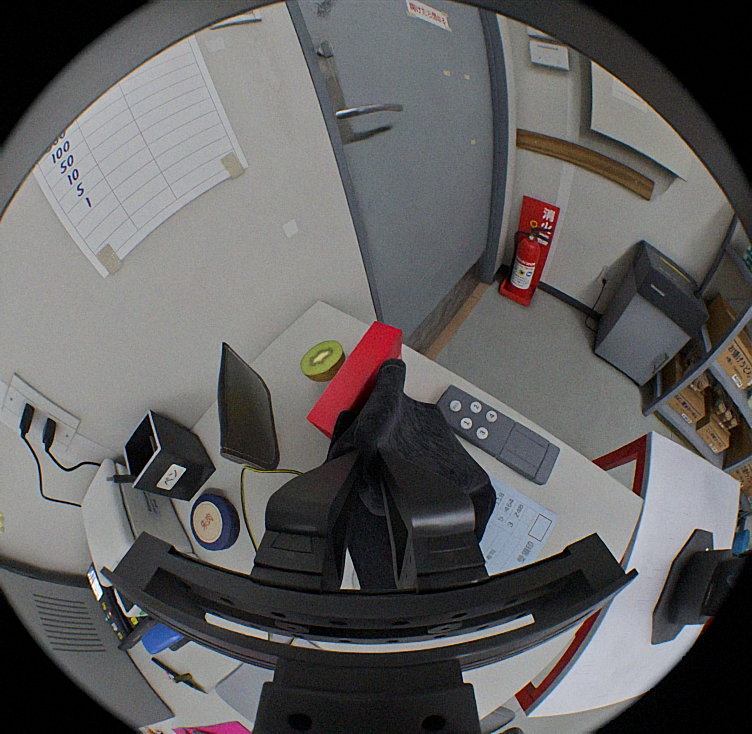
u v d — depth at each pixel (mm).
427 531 59
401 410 196
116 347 193
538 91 383
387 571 184
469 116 478
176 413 302
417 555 53
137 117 74
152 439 249
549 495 196
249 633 160
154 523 198
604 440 739
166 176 146
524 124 577
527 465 204
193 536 238
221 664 123
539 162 690
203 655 128
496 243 1087
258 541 230
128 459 208
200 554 223
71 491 158
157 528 196
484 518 178
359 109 247
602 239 723
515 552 174
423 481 81
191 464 249
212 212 214
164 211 169
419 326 963
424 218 622
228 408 219
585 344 995
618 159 372
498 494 211
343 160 291
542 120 500
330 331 375
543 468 197
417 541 58
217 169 185
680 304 385
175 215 183
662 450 171
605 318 912
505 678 84
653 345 603
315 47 146
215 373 333
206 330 290
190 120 121
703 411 375
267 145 206
